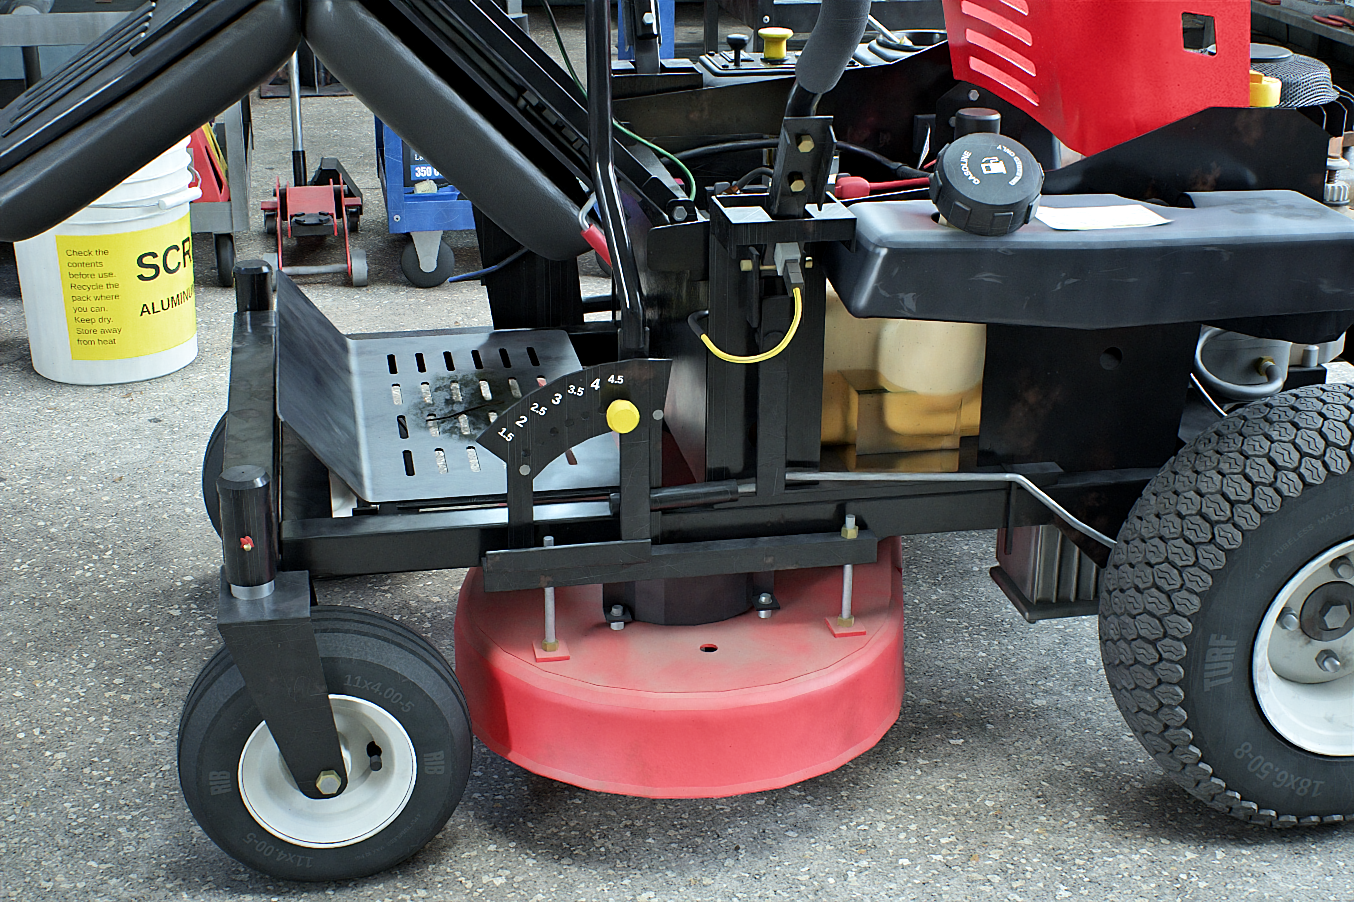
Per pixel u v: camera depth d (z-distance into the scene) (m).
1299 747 1.864
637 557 1.800
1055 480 1.896
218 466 2.338
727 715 1.765
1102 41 1.806
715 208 1.716
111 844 1.891
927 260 1.650
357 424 2.007
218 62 1.690
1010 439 1.899
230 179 3.481
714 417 1.812
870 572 2.012
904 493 1.870
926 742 2.082
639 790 1.789
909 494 1.871
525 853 1.882
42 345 3.106
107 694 2.168
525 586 1.798
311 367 2.013
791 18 3.521
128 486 2.722
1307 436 1.768
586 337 2.329
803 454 1.844
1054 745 2.078
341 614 1.768
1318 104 2.028
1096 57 1.818
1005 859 1.877
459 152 1.760
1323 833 1.923
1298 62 2.066
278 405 1.798
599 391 1.719
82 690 2.177
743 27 6.297
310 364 2.019
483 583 1.980
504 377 2.152
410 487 1.859
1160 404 1.917
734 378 1.802
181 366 3.174
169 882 1.833
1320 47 5.813
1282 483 1.753
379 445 1.959
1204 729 1.825
